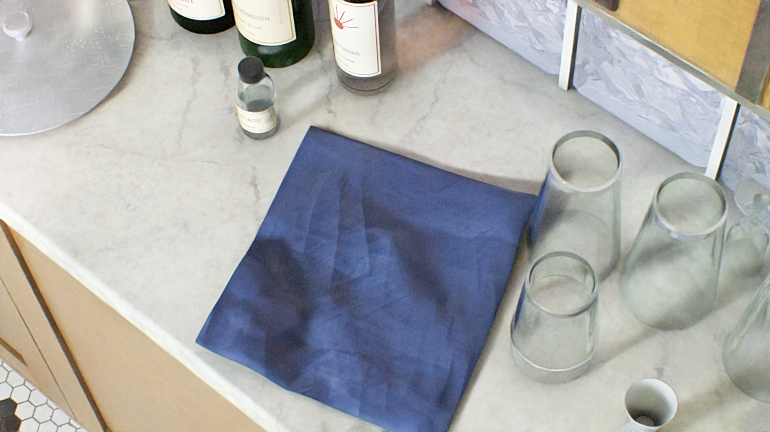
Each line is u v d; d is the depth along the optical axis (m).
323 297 1.350
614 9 1.293
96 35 1.489
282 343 1.319
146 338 1.567
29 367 2.158
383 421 1.285
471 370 1.308
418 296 1.339
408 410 1.287
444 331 1.324
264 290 1.335
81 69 1.469
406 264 1.355
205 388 1.547
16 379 2.380
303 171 1.419
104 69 1.473
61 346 1.882
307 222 1.385
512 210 1.371
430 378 1.305
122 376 1.793
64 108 1.452
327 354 1.320
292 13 1.413
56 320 1.823
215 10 1.469
